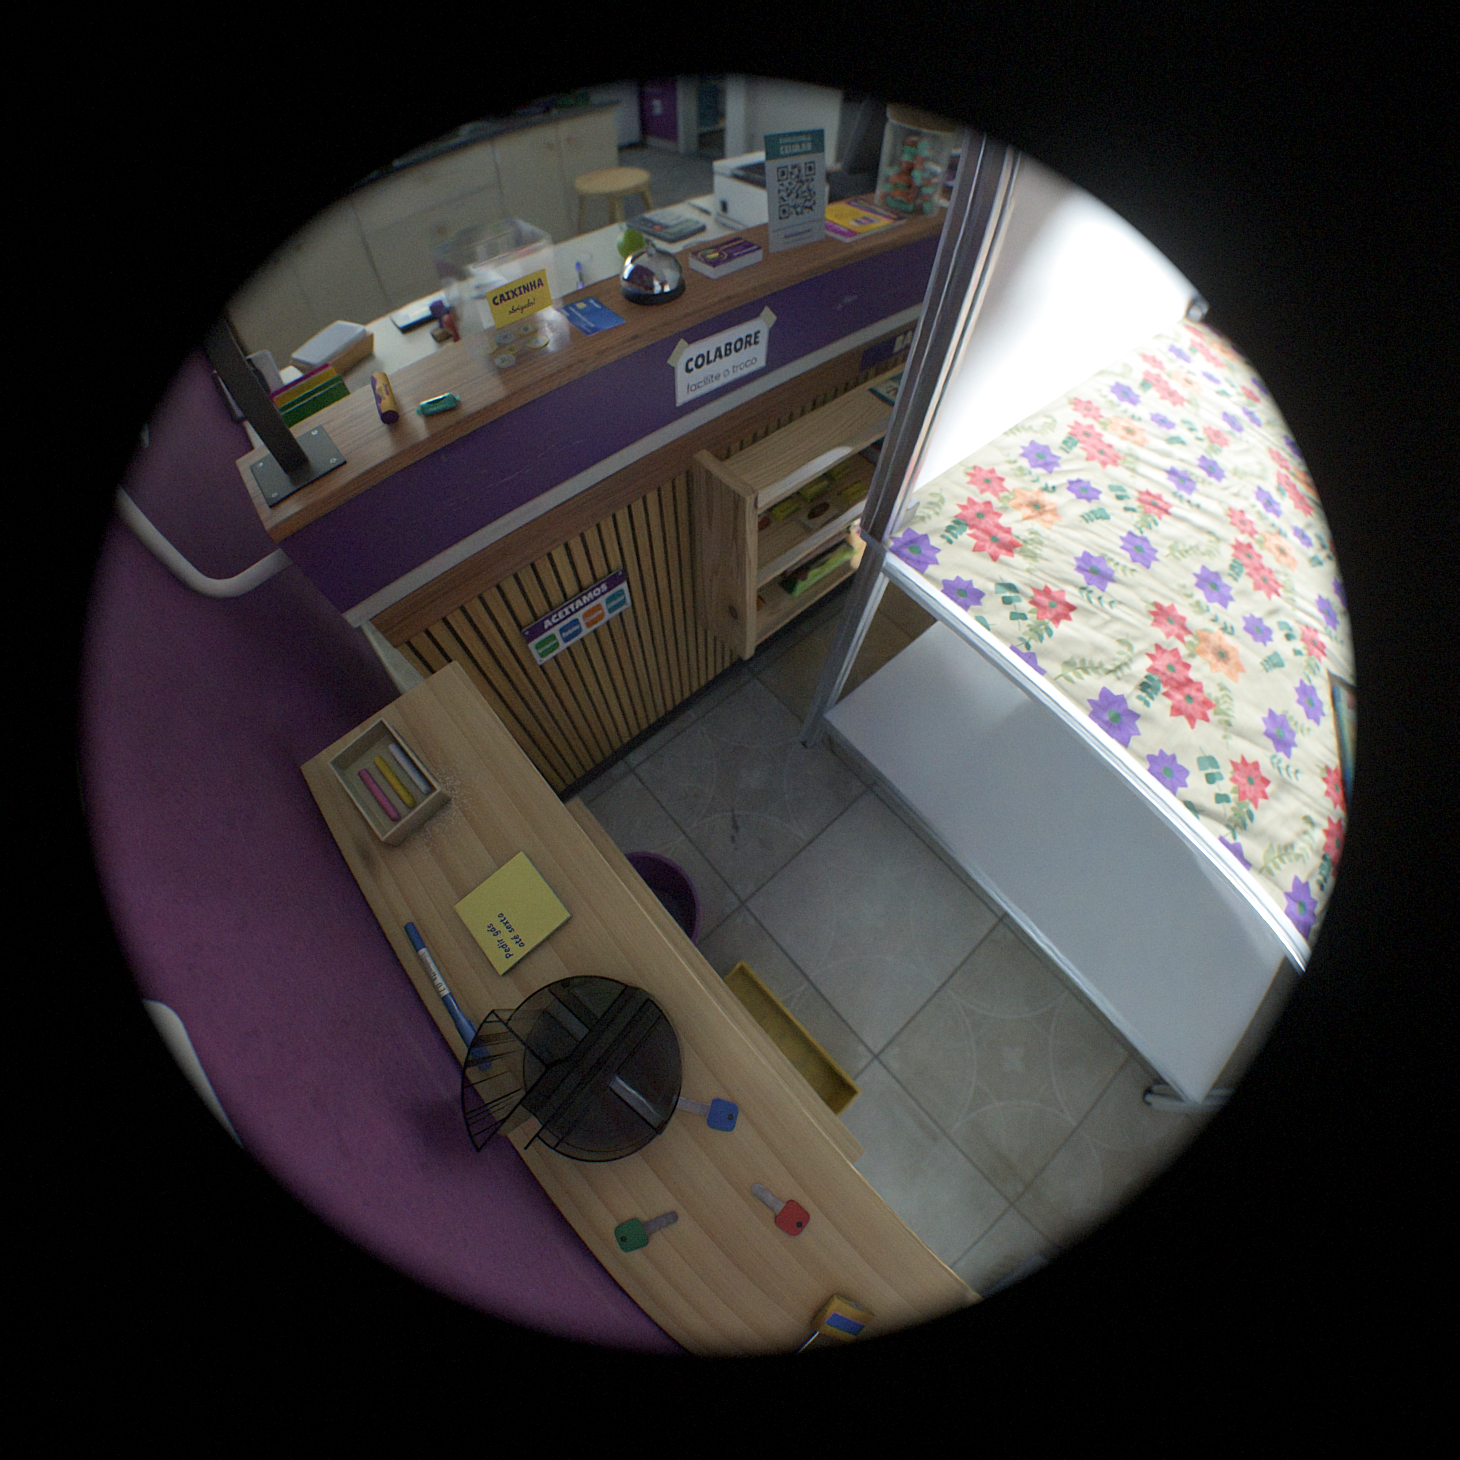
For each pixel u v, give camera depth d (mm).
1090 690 707
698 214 1107
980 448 914
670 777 1509
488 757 549
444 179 1741
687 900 1257
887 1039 1229
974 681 1374
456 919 481
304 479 514
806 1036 1122
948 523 834
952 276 495
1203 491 889
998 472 888
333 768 514
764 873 1398
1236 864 608
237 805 387
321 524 533
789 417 950
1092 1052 1199
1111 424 961
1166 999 1040
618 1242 372
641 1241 373
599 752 1379
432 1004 449
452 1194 297
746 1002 1262
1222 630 754
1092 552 814
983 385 750
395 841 500
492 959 460
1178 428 970
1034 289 641
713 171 3486
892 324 926
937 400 620
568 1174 395
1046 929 1114
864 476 1132
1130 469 905
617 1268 365
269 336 1748
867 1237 374
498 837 514
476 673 871
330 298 1810
